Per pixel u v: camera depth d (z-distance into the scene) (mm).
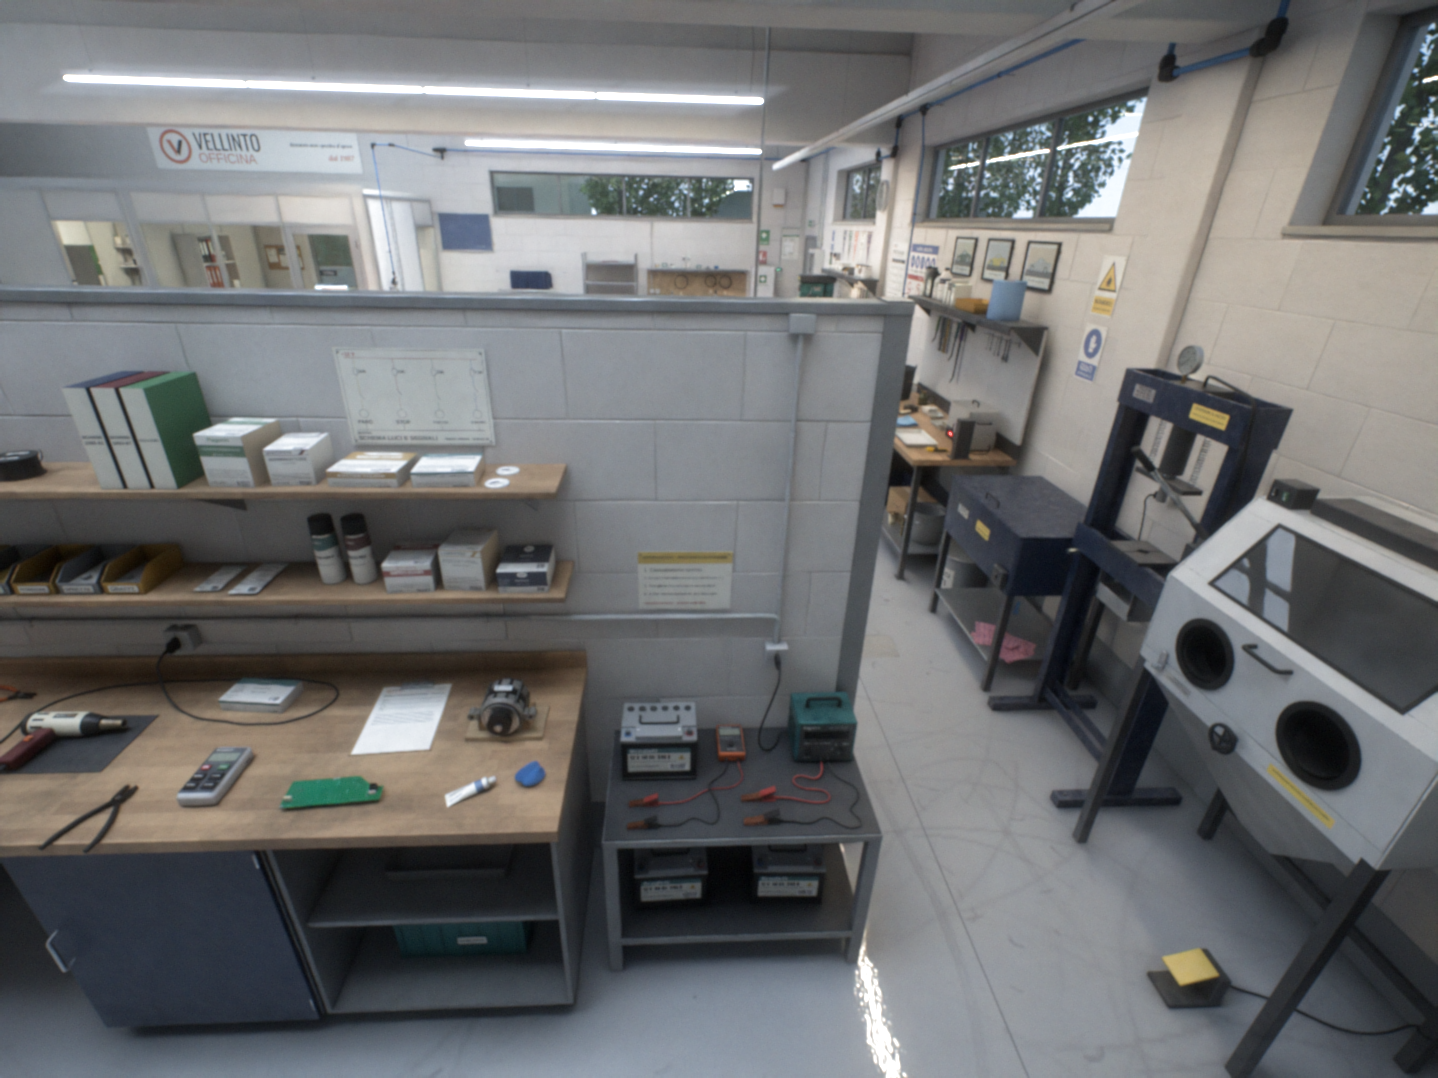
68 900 1722
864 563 2142
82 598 1824
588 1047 2018
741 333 1814
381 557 2055
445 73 6266
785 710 2398
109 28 5999
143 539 1990
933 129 5904
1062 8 2522
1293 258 2509
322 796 1706
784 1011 2122
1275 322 2585
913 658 3869
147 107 6268
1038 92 4230
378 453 1857
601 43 6298
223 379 1801
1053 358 4074
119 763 1816
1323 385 2395
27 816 1652
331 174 10780
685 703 2247
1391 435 2170
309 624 2146
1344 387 2321
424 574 1868
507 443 1916
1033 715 3438
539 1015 2096
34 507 1931
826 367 1867
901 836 2739
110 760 1821
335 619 2117
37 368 1765
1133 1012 2141
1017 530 3260
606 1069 1967
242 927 1800
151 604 1829
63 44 6033
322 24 6133
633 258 11548
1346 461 2318
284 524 1991
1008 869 2609
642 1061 1987
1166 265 3068
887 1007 2139
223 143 10506
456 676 2190
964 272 5274
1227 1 2538
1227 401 2246
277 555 2034
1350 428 2301
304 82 5737
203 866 1693
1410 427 2115
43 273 8809
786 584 2168
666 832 1986
